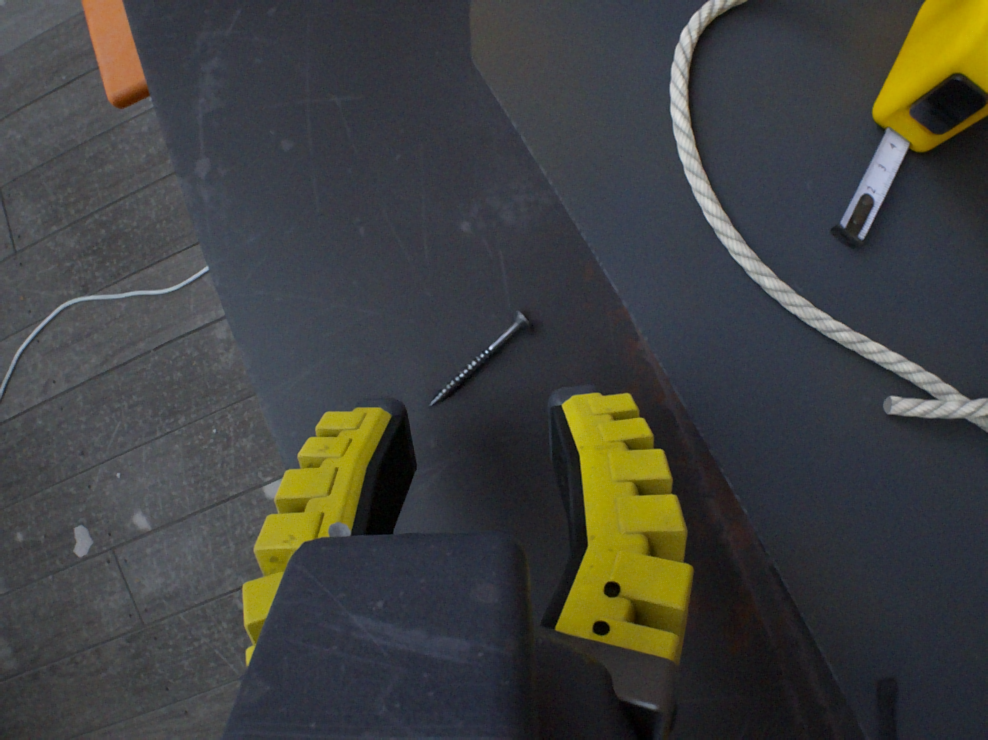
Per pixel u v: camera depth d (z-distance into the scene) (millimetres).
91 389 958
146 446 952
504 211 197
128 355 964
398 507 139
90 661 915
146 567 933
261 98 199
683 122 191
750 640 186
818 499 187
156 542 937
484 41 199
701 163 196
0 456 943
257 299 192
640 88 198
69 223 984
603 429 128
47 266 975
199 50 200
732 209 195
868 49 202
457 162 198
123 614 925
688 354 190
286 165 197
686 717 183
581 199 194
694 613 186
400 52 201
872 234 196
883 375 191
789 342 191
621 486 112
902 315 193
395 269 194
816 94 200
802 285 193
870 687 181
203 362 966
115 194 990
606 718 68
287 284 193
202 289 977
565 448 127
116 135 999
